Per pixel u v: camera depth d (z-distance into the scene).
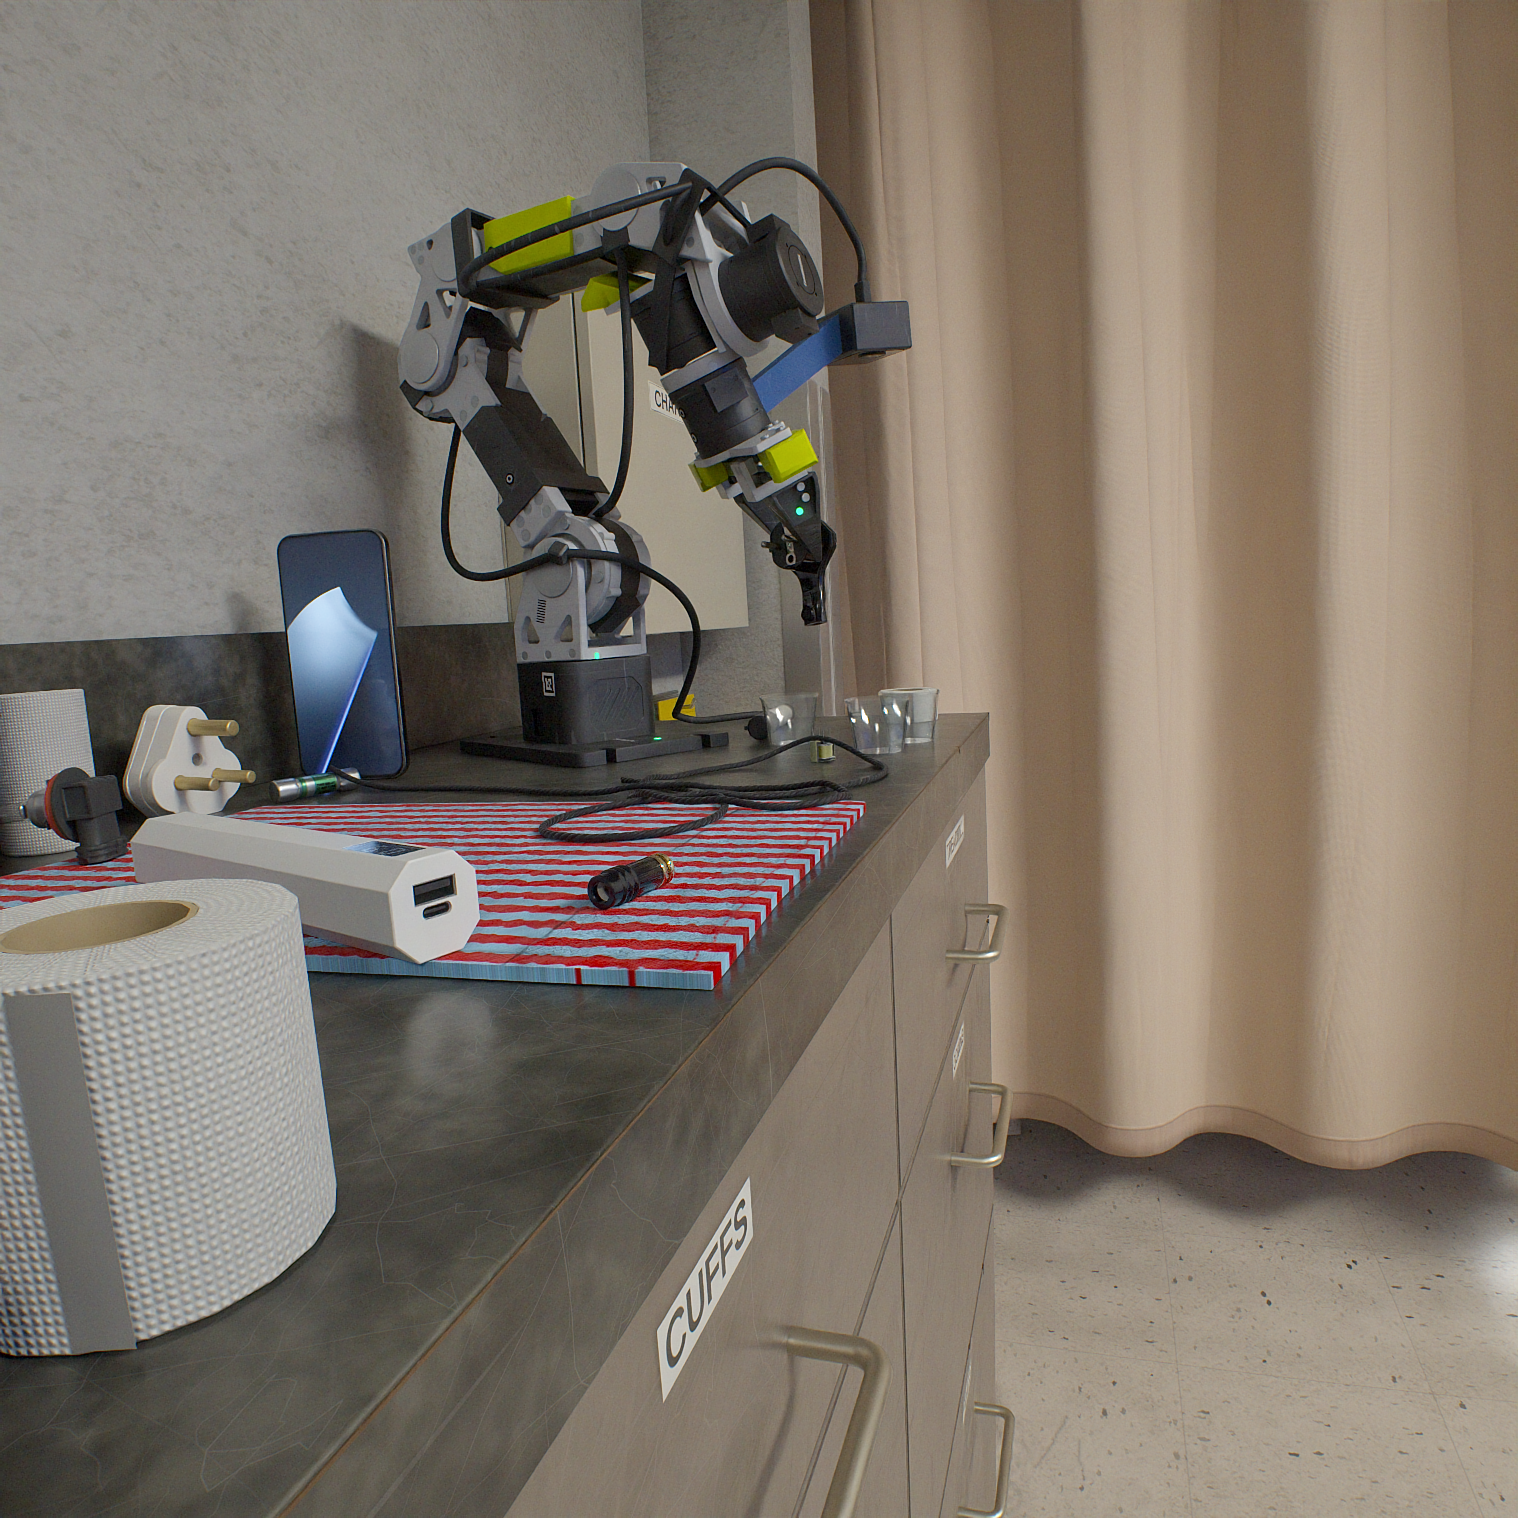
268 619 0.700
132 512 0.595
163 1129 0.127
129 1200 0.125
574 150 1.131
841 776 0.563
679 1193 0.205
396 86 0.829
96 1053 0.121
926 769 0.571
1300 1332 1.326
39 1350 0.123
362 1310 0.133
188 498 0.634
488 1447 0.138
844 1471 0.241
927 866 0.552
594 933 0.282
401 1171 0.168
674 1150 0.203
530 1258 0.150
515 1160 0.171
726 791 0.494
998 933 0.647
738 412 0.671
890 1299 0.443
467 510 0.932
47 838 0.461
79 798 0.408
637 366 1.028
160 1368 0.122
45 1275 0.122
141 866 0.341
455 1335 0.132
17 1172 0.120
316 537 0.638
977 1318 0.791
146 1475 0.105
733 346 0.643
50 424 0.544
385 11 0.813
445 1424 0.129
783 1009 0.277
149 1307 0.127
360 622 0.643
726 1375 0.242
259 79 0.684
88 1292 0.122
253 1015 0.137
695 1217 0.214
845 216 0.678
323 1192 0.152
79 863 0.410
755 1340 0.263
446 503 0.802
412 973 0.267
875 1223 0.412
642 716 0.746
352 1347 0.125
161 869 0.331
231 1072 0.134
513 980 0.259
